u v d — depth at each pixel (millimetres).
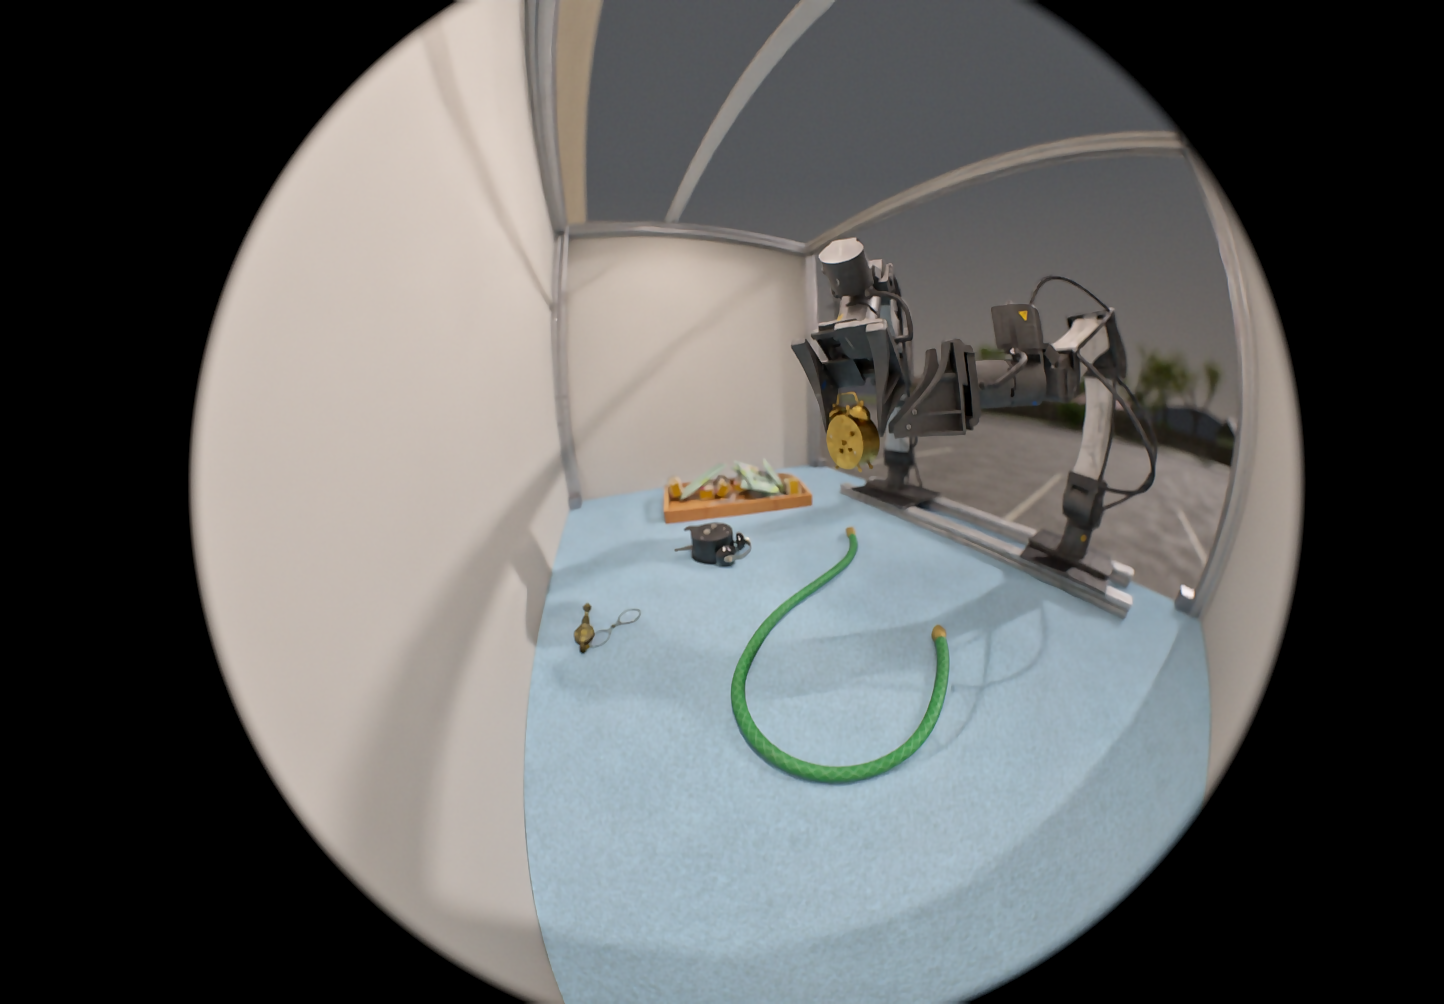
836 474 1156
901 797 155
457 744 103
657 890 87
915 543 599
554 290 722
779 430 1222
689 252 897
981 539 521
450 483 208
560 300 740
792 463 1286
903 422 309
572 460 884
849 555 550
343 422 70
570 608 432
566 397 831
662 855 119
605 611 433
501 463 355
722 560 553
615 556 605
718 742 235
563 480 847
